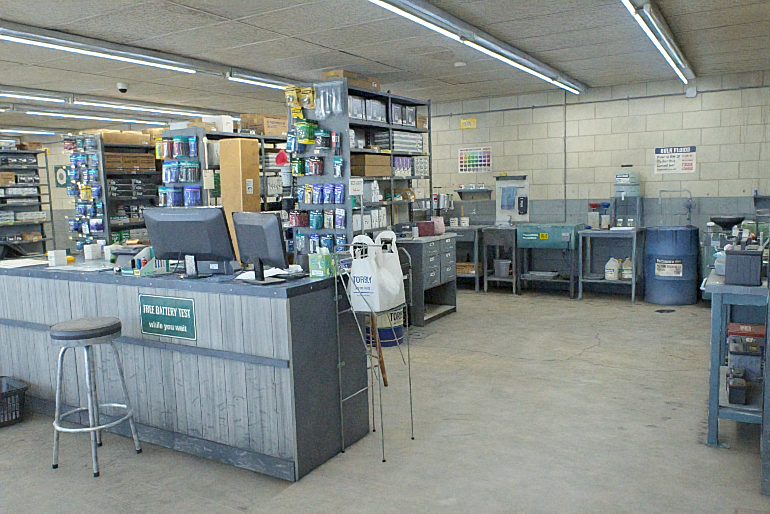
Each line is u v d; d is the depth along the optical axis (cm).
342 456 345.6
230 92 741.2
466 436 367.5
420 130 692.4
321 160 572.2
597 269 817.8
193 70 556.8
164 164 658.9
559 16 442.7
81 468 340.9
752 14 452.2
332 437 344.3
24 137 1194.3
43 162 1173.1
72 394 407.9
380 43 507.7
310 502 296.3
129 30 443.8
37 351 422.7
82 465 344.6
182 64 540.5
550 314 693.0
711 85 727.1
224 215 337.4
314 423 329.4
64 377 410.2
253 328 319.1
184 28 443.1
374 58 569.5
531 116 837.7
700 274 756.8
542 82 739.5
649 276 736.9
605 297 781.5
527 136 843.7
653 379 460.0
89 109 848.5
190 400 350.1
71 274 392.7
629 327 621.5
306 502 296.4
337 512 286.4
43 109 801.3
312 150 577.6
